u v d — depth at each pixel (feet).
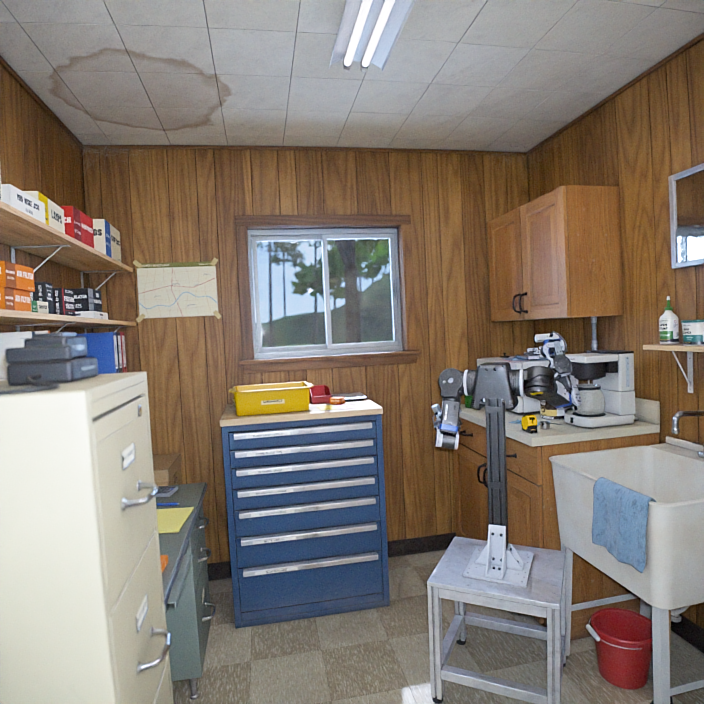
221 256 8.759
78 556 2.268
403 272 9.347
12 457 2.202
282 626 7.381
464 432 8.797
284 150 8.899
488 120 8.125
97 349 7.125
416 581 8.538
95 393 2.390
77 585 2.271
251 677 6.263
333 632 7.173
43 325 6.274
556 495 6.163
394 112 7.684
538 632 6.239
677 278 6.378
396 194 9.312
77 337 3.039
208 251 8.715
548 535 6.521
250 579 7.383
